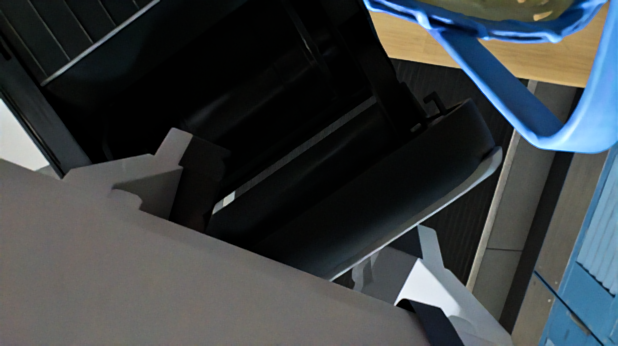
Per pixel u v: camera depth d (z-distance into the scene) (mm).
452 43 281
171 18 198
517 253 1608
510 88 246
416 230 144
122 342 73
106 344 72
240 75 235
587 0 301
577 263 1331
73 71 199
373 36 209
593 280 1280
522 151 1488
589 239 1311
